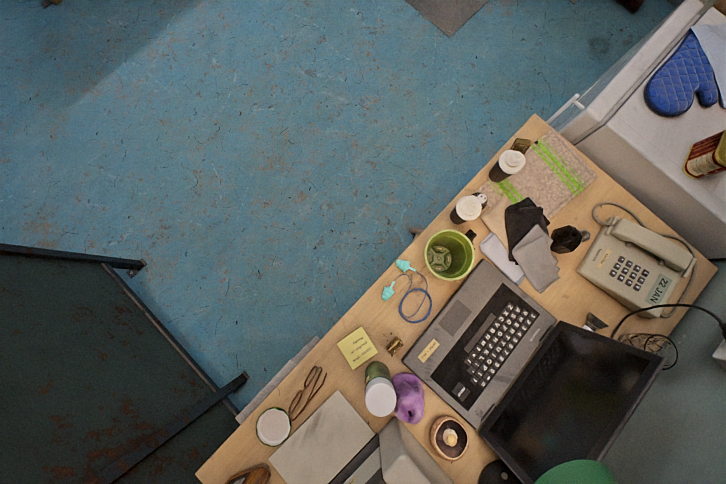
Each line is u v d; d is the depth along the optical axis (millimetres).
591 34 1806
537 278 802
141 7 1792
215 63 1740
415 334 789
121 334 1077
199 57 1745
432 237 717
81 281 1128
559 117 1271
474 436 751
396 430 674
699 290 817
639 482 613
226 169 1638
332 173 1643
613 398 564
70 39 1752
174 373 1131
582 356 660
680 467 579
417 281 811
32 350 791
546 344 747
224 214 1598
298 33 1779
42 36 1752
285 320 1514
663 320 803
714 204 763
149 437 838
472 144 1681
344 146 1669
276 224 1593
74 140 1652
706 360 685
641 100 807
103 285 1206
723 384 624
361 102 1713
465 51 1775
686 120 800
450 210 844
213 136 1667
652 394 723
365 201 1620
